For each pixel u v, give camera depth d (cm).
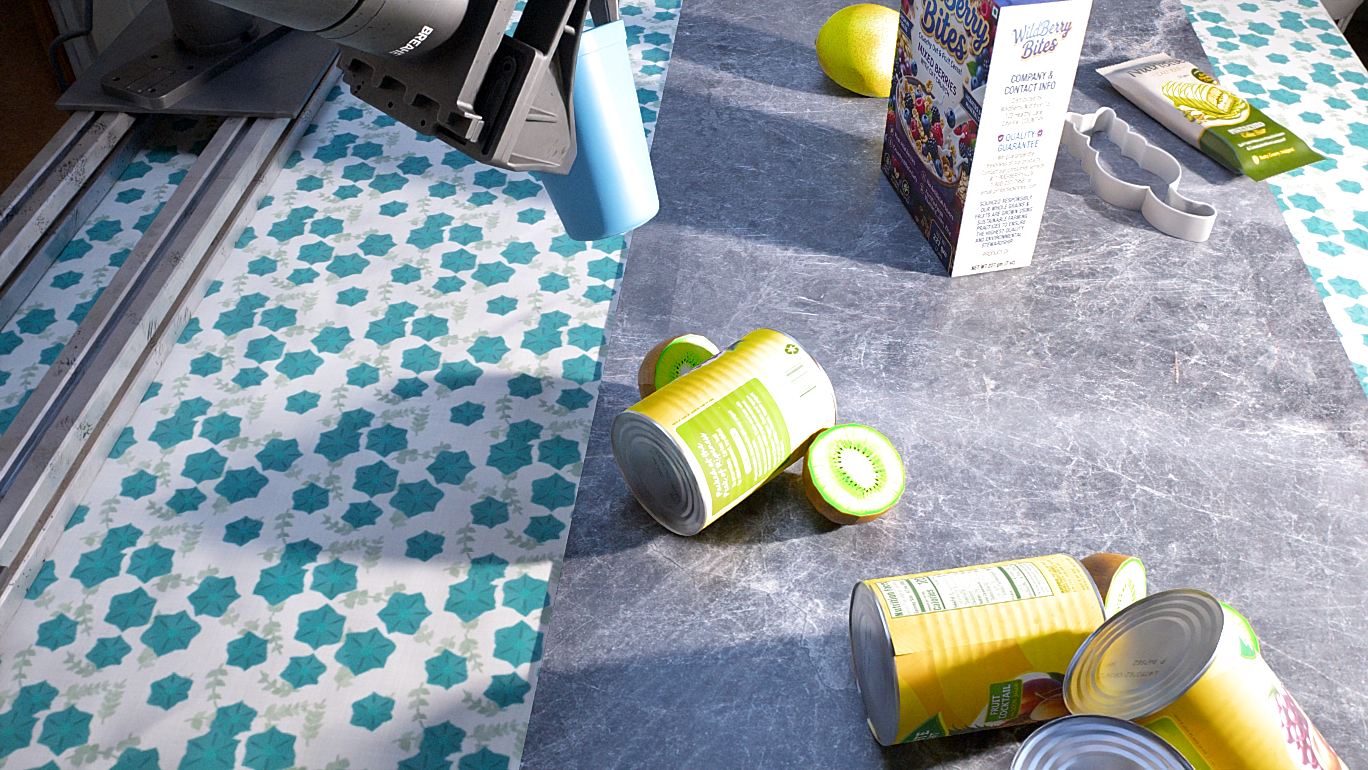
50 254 84.0
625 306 80.7
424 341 78.3
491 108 48.2
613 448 66.9
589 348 77.8
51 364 76.7
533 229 87.4
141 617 62.2
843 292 81.8
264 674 59.7
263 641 61.2
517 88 47.6
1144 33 110.1
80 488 67.7
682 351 70.2
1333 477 69.3
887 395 74.4
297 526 66.8
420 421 72.9
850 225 87.5
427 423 72.8
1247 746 46.2
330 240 86.5
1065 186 91.3
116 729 57.3
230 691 59.0
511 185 91.6
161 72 93.5
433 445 71.4
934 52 79.4
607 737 57.0
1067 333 78.7
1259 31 111.1
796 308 80.5
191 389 75.0
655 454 63.4
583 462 70.5
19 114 270.9
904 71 85.0
